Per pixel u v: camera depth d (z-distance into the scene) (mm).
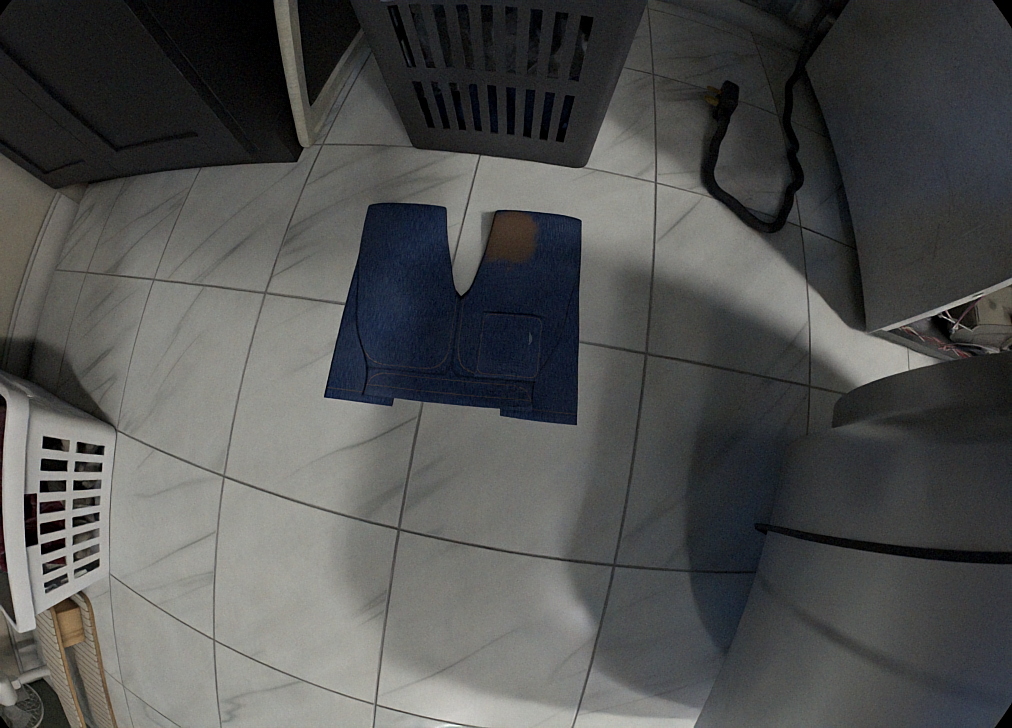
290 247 567
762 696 203
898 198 413
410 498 498
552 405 513
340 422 517
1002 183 195
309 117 529
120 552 473
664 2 691
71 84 250
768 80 642
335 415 519
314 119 569
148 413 520
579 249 542
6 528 231
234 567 477
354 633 463
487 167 586
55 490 386
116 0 158
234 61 368
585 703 440
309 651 455
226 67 360
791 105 594
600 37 327
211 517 491
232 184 596
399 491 500
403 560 483
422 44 473
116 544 476
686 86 626
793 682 179
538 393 516
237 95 403
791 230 567
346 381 522
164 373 533
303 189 588
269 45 418
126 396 526
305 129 537
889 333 477
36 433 319
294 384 527
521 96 443
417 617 468
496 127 568
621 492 497
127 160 460
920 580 122
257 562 480
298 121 513
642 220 567
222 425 517
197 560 477
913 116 339
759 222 548
